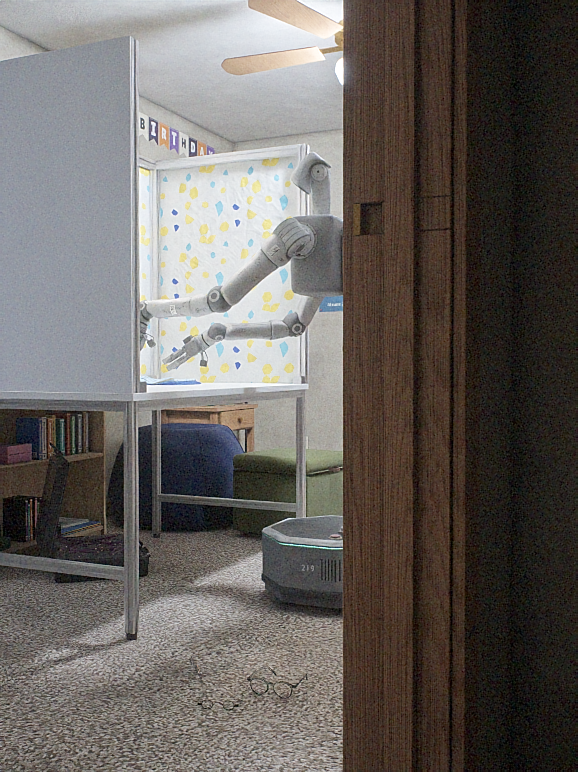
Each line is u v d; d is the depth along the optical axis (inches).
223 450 173.13
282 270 152.76
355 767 33.93
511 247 43.56
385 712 32.84
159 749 73.41
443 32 31.81
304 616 112.21
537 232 43.79
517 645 44.66
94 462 164.33
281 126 221.38
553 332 43.56
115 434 188.89
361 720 33.78
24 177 107.01
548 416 43.75
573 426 43.23
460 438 32.09
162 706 82.66
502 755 42.47
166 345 163.27
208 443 171.42
